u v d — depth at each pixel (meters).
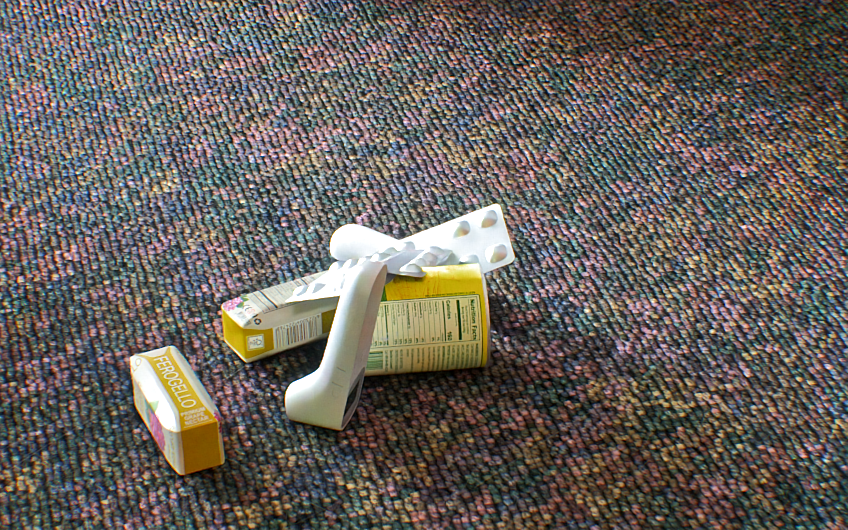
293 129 2.020
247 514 1.538
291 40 2.179
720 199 1.899
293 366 1.693
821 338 1.714
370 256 1.662
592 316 1.746
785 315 1.743
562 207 1.892
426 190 1.921
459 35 2.182
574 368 1.685
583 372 1.680
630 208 1.889
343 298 1.560
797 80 2.087
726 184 1.921
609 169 1.947
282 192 1.922
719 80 2.090
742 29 2.183
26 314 1.762
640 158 1.963
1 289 1.794
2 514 1.543
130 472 1.582
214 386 1.672
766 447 1.595
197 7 2.247
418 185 1.929
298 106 2.059
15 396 1.665
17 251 1.844
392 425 1.625
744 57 2.130
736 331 1.724
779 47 2.148
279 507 1.544
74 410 1.648
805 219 1.868
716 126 2.012
